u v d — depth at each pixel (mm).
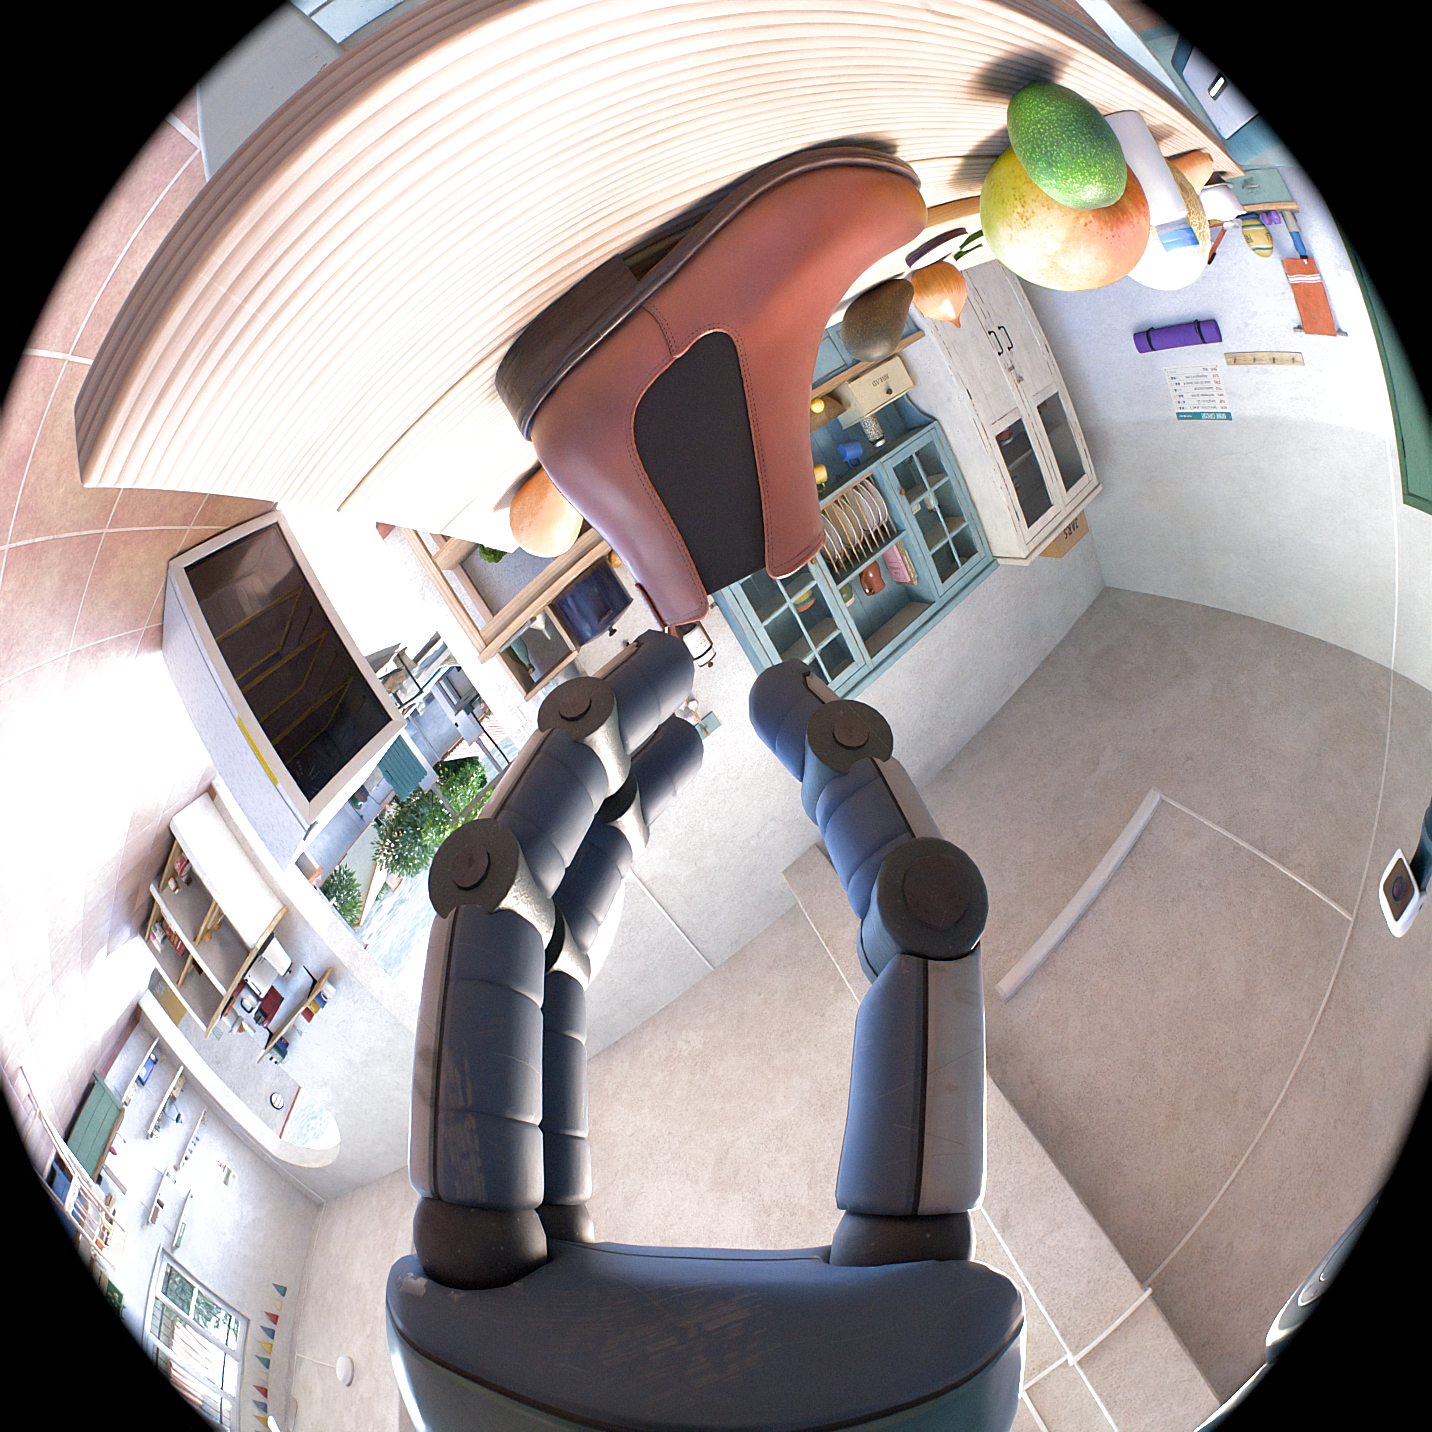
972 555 2297
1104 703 2284
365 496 177
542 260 128
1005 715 2849
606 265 156
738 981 2734
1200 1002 992
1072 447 2012
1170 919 1294
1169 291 1063
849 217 150
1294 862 879
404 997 2733
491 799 67
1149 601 2461
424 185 60
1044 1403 392
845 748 78
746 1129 1953
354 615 2508
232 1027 1995
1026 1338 635
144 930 1578
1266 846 1044
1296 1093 428
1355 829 604
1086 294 1597
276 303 54
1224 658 1703
